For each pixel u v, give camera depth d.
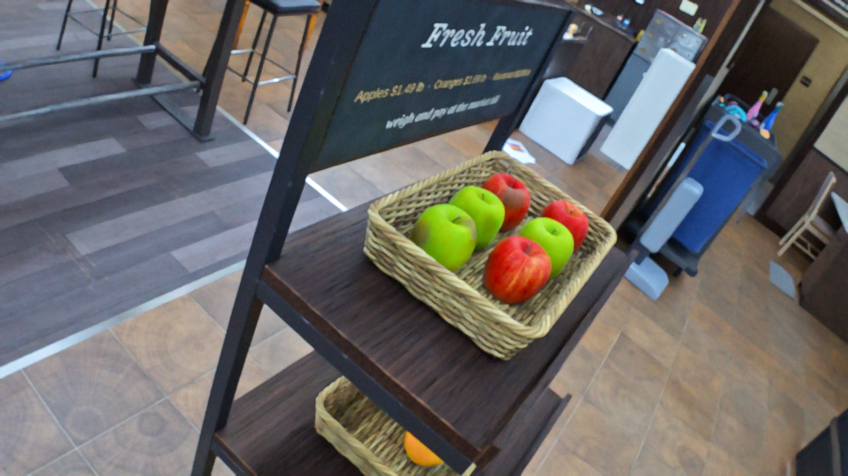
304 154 0.529
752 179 3.083
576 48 4.570
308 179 2.787
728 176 3.147
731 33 2.570
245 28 4.045
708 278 3.854
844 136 4.945
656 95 2.875
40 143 2.168
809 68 6.950
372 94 0.569
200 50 3.463
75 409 1.401
